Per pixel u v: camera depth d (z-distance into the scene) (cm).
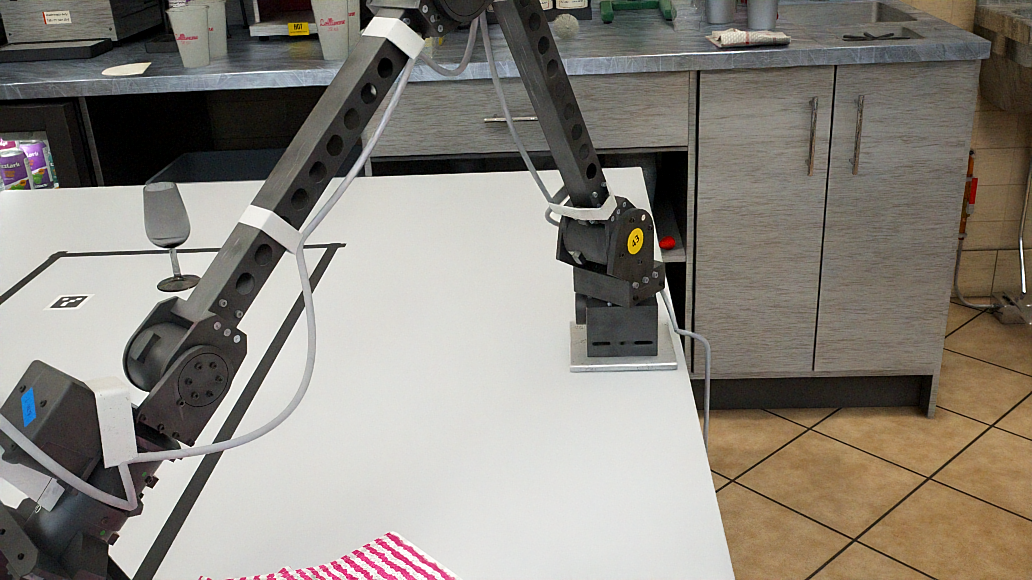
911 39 205.4
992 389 249.7
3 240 174.2
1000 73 256.6
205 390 75.6
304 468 102.3
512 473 99.5
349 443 106.3
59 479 71.2
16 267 161.3
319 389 117.8
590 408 110.4
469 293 141.6
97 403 69.8
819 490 214.8
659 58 204.5
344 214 177.0
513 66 207.0
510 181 189.8
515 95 211.6
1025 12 257.6
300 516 94.7
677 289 250.0
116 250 166.2
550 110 102.0
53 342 133.9
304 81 210.9
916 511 206.1
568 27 216.3
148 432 75.1
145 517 95.9
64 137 217.1
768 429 238.4
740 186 216.6
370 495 97.3
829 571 190.7
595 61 205.5
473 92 211.9
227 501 97.6
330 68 209.8
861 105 203.6
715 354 233.2
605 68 206.0
